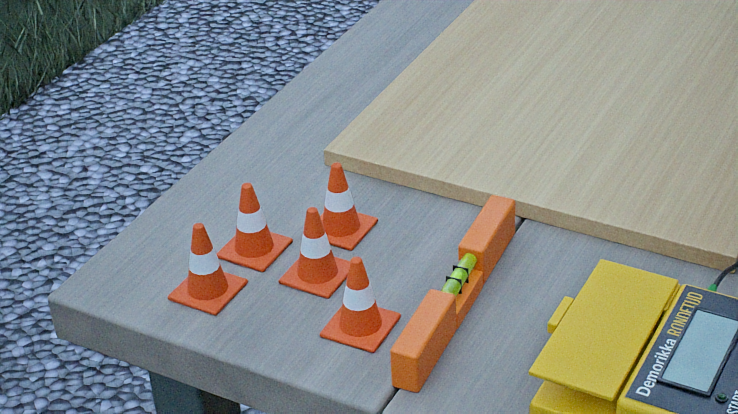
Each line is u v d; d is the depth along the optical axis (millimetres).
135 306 762
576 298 684
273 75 2442
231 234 814
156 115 2346
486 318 739
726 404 616
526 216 812
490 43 970
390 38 1009
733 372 634
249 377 720
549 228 804
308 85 957
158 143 2270
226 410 857
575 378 635
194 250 747
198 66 2482
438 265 780
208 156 887
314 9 2649
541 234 800
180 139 2278
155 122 2327
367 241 802
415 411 683
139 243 811
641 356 676
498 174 833
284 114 926
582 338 658
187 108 2360
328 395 696
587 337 659
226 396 739
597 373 638
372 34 1015
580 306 678
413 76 937
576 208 799
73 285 781
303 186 853
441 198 835
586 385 631
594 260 777
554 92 910
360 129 883
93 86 2440
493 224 766
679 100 894
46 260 2016
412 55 986
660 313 672
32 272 1993
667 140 855
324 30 2575
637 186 815
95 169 2214
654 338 657
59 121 2345
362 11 2632
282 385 709
